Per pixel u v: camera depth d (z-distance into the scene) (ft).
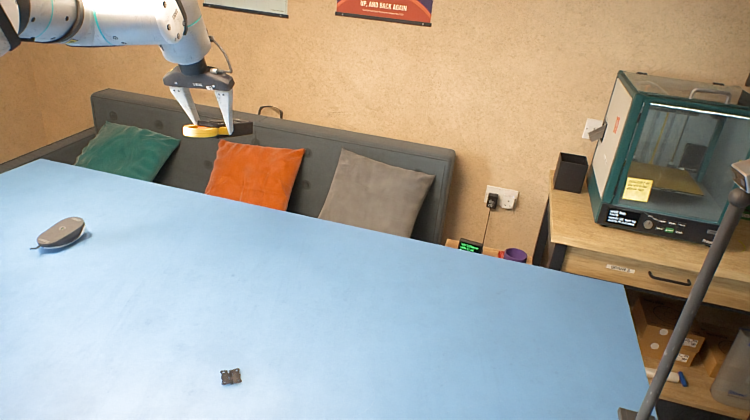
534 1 6.879
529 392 3.145
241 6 7.983
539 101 7.374
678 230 5.788
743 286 5.622
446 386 3.127
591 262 5.982
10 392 2.801
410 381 3.137
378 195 7.249
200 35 3.449
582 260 6.002
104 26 2.989
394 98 7.930
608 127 6.431
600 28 6.798
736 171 2.289
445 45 7.413
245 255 4.209
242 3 7.959
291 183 7.771
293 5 7.772
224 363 3.131
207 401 2.866
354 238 4.614
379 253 4.425
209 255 4.162
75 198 4.807
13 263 3.832
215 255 4.170
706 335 7.194
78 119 9.744
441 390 3.095
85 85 9.387
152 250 4.152
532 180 7.864
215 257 4.144
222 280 3.878
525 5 6.927
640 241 5.836
